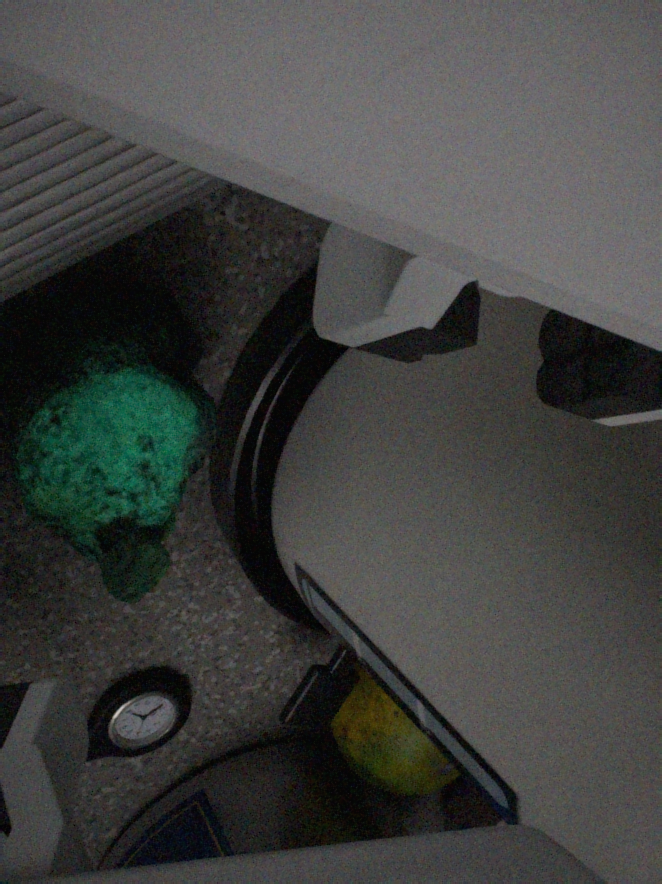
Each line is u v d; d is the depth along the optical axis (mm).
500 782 228
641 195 53
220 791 392
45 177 166
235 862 105
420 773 383
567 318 141
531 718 214
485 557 230
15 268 172
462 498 240
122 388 221
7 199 164
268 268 303
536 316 278
